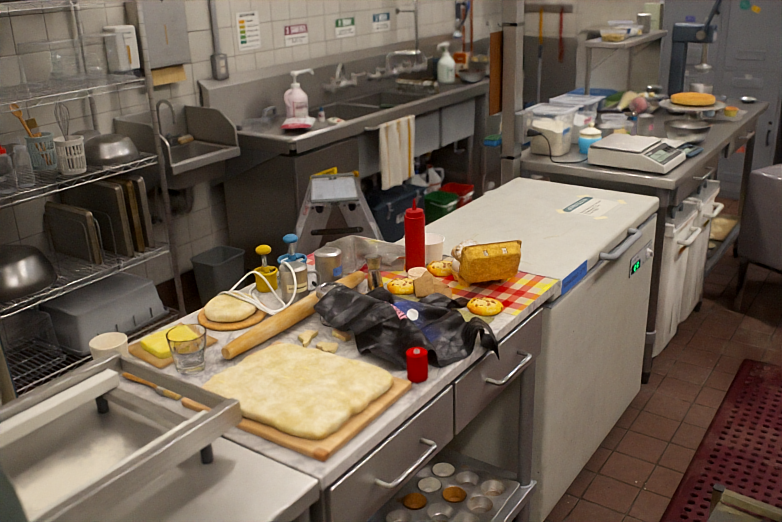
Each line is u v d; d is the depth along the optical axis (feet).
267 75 14.230
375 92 16.958
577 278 7.337
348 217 10.682
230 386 4.968
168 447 4.051
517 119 10.023
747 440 9.338
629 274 8.783
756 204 11.844
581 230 8.216
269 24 14.335
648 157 9.627
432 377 5.243
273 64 14.614
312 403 4.740
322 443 4.480
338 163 13.491
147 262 13.020
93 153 10.413
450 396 5.453
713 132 11.678
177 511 4.037
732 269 14.309
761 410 9.860
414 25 18.203
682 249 10.529
